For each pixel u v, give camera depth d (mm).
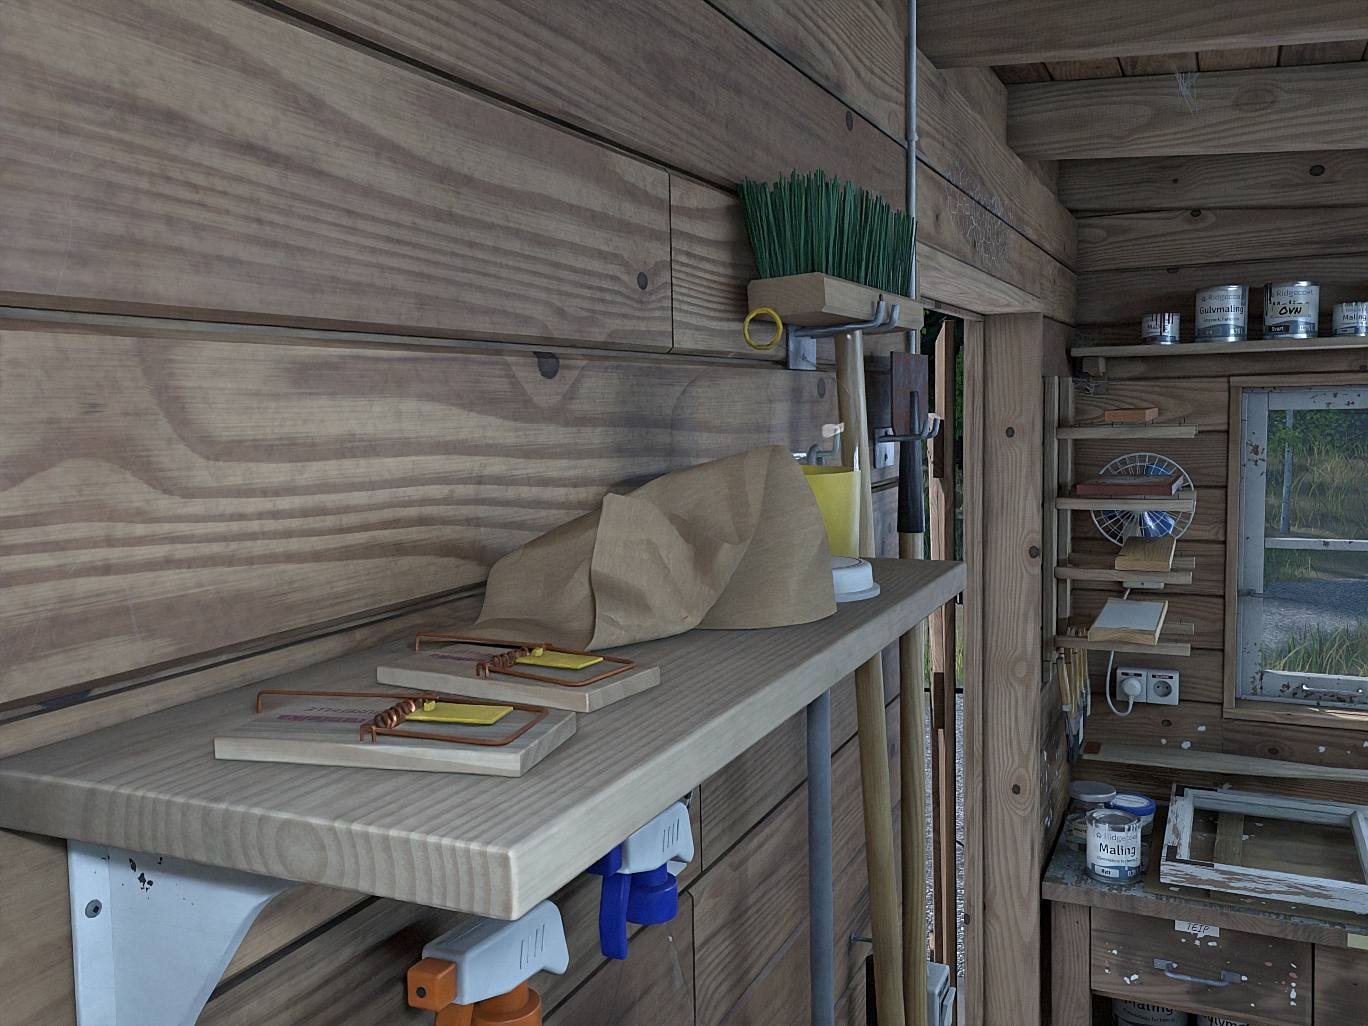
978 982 2395
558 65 647
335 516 494
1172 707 2769
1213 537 2698
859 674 1012
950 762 2414
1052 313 2418
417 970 482
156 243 412
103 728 392
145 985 392
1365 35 1301
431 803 309
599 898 711
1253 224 2607
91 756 360
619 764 338
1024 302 2052
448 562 566
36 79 371
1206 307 2522
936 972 1415
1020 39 1417
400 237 530
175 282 419
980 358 2276
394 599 530
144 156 407
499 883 277
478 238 584
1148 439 2736
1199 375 2681
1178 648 2283
